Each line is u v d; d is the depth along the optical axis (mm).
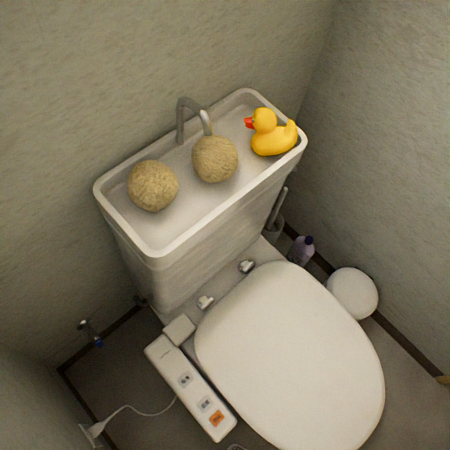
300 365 963
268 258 1135
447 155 890
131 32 529
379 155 1036
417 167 969
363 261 1357
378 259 1289
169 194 668
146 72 603
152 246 687
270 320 1005
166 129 750
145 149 728
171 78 654
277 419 909
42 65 470
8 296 775
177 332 992
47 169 601
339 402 935
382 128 980
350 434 910
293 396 931
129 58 559
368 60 901
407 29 796
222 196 743
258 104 818
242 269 1074
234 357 959
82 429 995
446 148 882
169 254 650
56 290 898
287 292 1043
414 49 808
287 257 1543
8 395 675
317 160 1233
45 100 509
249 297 1027
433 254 1095
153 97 656
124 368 1356
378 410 941
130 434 1271
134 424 1285
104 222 834
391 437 1336
